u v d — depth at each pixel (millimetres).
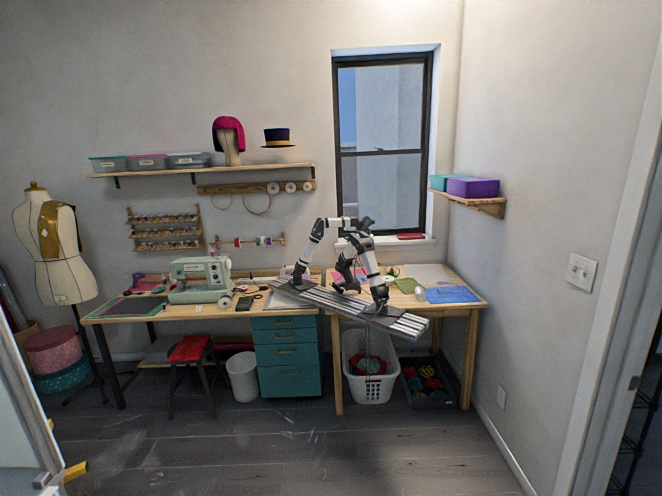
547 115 1210
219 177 2182
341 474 1600
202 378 1951
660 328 2203
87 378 2438
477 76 1750
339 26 1909
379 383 1958
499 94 1537
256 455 1727
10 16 1891
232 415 2009
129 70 1980
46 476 825
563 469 1192
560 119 1144
